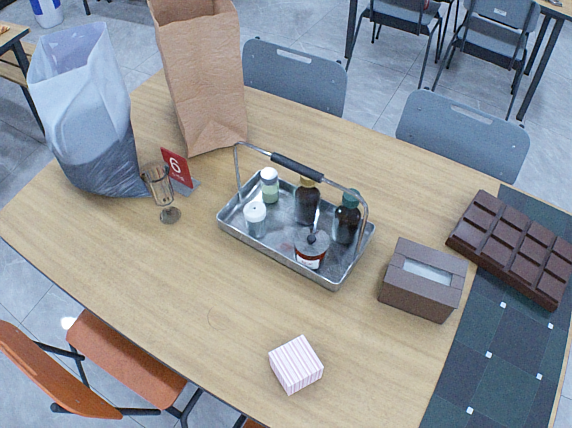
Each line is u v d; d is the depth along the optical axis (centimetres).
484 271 79.8
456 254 82.6
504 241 79.8
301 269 78.3
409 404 64.5
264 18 297.6
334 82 117.9
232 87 88.9
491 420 61.4
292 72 123.0
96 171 82.1
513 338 70.5
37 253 83.2
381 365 69.0
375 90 239.7
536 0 170.6
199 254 83.4
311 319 74.7
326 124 107.3
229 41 79.9
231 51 81.7
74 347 110.9
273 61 124.2
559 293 71.8
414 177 95.8
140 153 101.6
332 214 88.6
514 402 62.9
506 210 84.7
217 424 129.4
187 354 70.5
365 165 98.2
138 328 73.4
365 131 105.6
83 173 81.9
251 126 107.0
